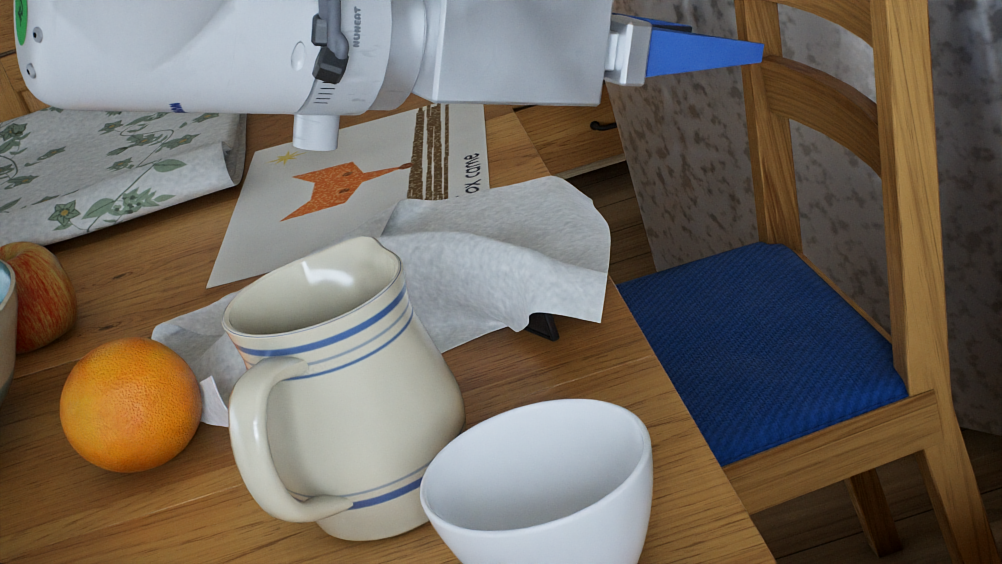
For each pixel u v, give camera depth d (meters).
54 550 0.756
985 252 1.680
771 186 1.509
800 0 1.353
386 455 0.648
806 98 1.392
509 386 0.781
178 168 1.196
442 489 0.609
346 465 0.647
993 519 1.727
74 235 1.190
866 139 1.272
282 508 0.620
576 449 0.631
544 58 0.591
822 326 1.341
